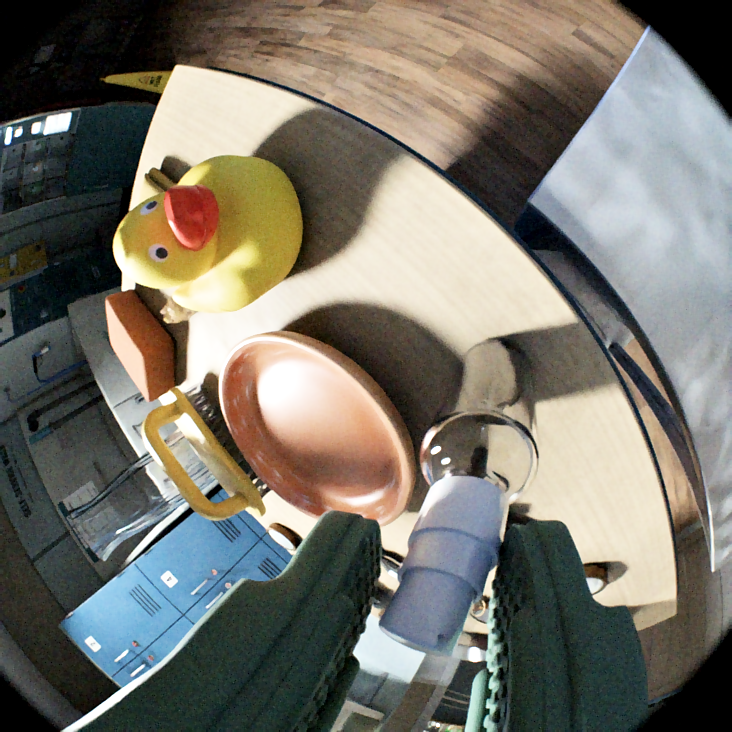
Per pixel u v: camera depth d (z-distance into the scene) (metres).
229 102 0.125
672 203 0.055
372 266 0.135
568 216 0.098
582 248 0.100
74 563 0.908
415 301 0.132
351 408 0.169
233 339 0.216
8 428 0.973
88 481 1.265
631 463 0.096
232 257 0.123
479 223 0.102
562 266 0.602
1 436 0.900
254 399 0.219
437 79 0.592
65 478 1.155
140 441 1.076
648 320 0.091
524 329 0.110
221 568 0.984
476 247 0.107
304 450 0.210
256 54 0.769
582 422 0.108
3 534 0.592
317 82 0.772
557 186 0.094
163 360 0.271
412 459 0.141
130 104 0.931
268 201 0.112
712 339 0.062
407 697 0.300
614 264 0.093
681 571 0.417
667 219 0.062
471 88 0.561
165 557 0.874
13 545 0.619
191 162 0.164
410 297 0.132
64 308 1.158
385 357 0.153
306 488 0.231
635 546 0.102
